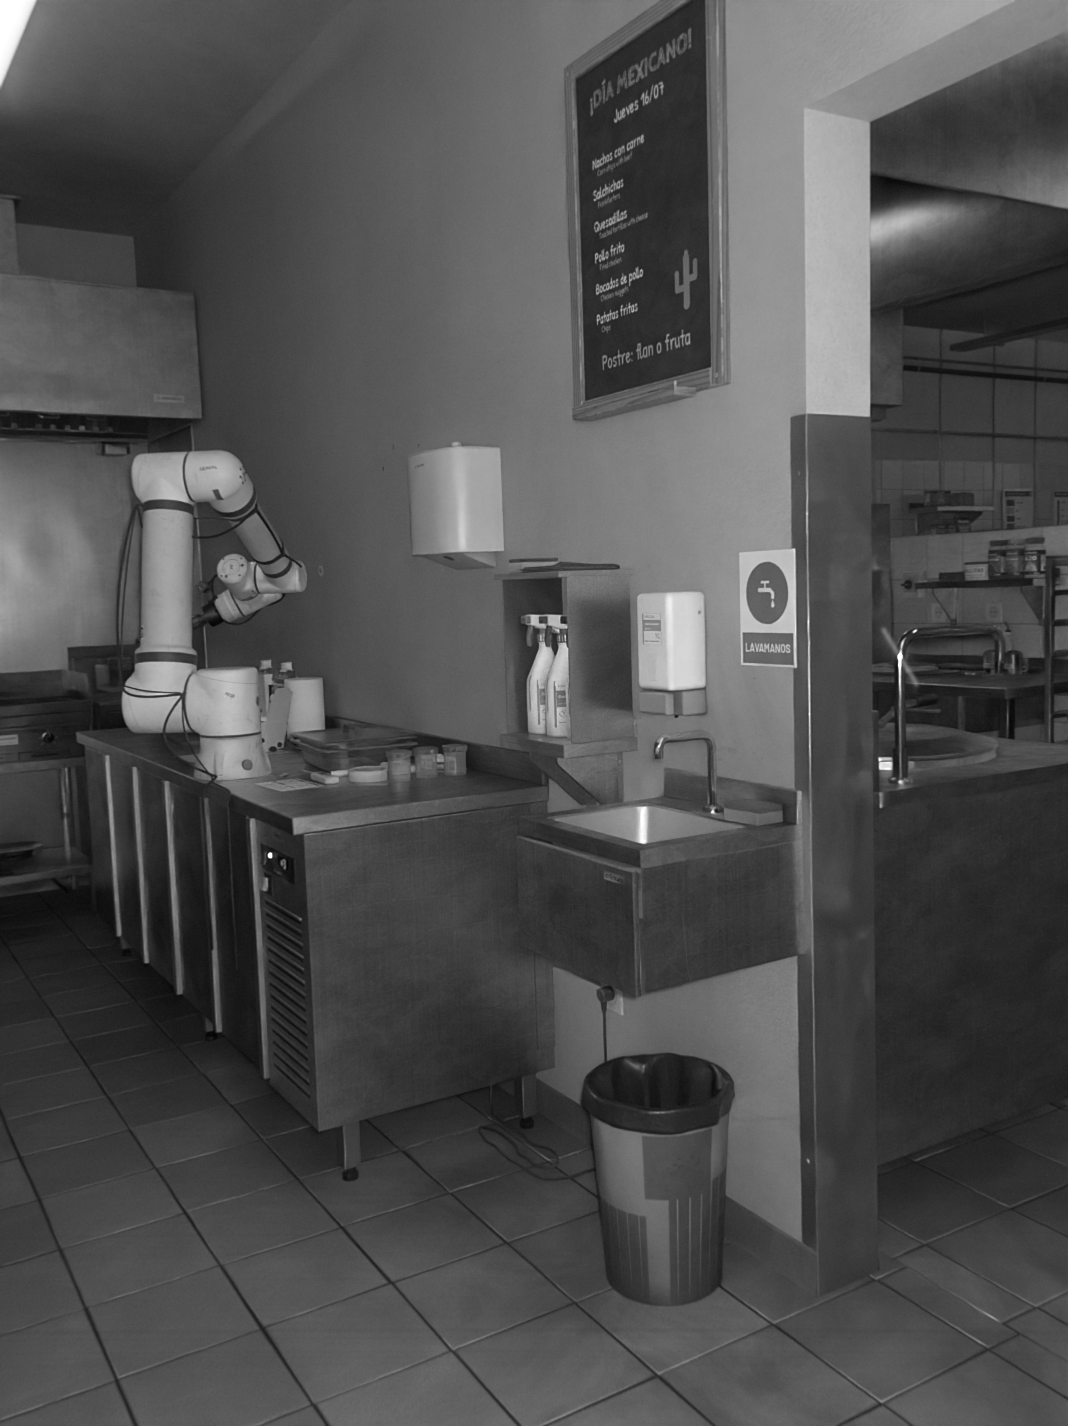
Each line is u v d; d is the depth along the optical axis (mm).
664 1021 2652
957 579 5553
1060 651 4434
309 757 3410
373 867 2745
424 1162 2891
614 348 2588
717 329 2291
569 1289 2353
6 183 5023
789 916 2231
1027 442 9133
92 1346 2230
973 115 2404
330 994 2713
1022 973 2674
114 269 5762
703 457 2390
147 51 3864
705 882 2125
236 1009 3188
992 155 2439
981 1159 2820
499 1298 2331
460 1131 3049
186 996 3613
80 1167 2934
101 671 5605
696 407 2396
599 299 2620
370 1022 2767
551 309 2806
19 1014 4044
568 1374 2101
